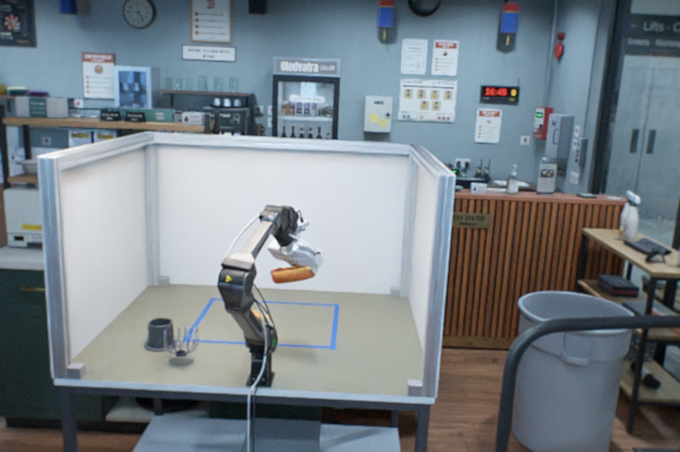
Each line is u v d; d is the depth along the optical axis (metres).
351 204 2.595
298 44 5.913
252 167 2.571
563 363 2.847
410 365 2.000
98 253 2.101
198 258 2.665
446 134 6.089
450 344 4.185
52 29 5.904
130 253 2.413
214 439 2.625
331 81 5.377
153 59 5.957
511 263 4.053
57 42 5.931
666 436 3.224
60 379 1.815
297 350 2.075
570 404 2.868
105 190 2.136
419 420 1.826
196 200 2.608
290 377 1.883
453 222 3.989
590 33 4.898
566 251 4.041
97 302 2.112
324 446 2.609
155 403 2.777
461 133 6.086
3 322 2.841
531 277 4.071
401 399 1.801
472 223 3.989
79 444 2.935
